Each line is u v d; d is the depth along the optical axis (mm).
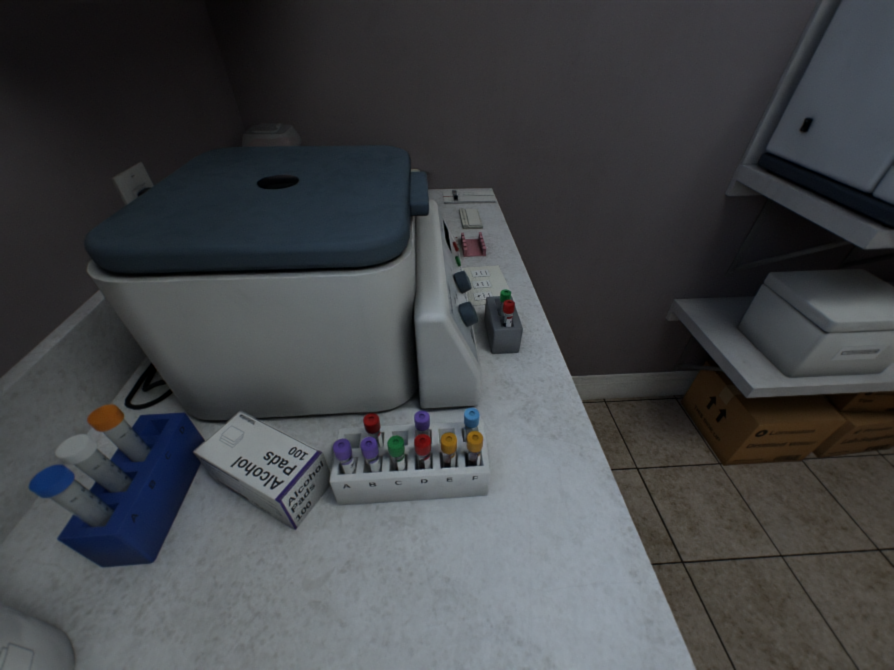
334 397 433
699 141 1003
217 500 385
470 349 420
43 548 352
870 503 1320
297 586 329
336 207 370
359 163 472
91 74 494
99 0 513
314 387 420
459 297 475
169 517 363
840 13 801
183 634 305
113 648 298
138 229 332
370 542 356
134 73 568
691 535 1235
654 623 311
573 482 401
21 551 351
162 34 635
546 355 545
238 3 771
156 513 346
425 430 392
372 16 797
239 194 394
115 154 525
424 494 378
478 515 374
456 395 445
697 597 1108
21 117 406
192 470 400
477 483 371
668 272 1265
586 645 300
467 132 950
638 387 1619
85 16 490
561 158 1006
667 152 1015
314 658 293
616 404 1635
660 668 290
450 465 368
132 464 349
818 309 965
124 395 487
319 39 815
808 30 857
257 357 386
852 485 1368
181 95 677
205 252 313
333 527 366
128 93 555
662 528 1251
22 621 267
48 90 437
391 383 430
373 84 873
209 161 473
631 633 306
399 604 319
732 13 837
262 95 872
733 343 1167
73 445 297
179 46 679
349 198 388
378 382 423
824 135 838
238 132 881
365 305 354
